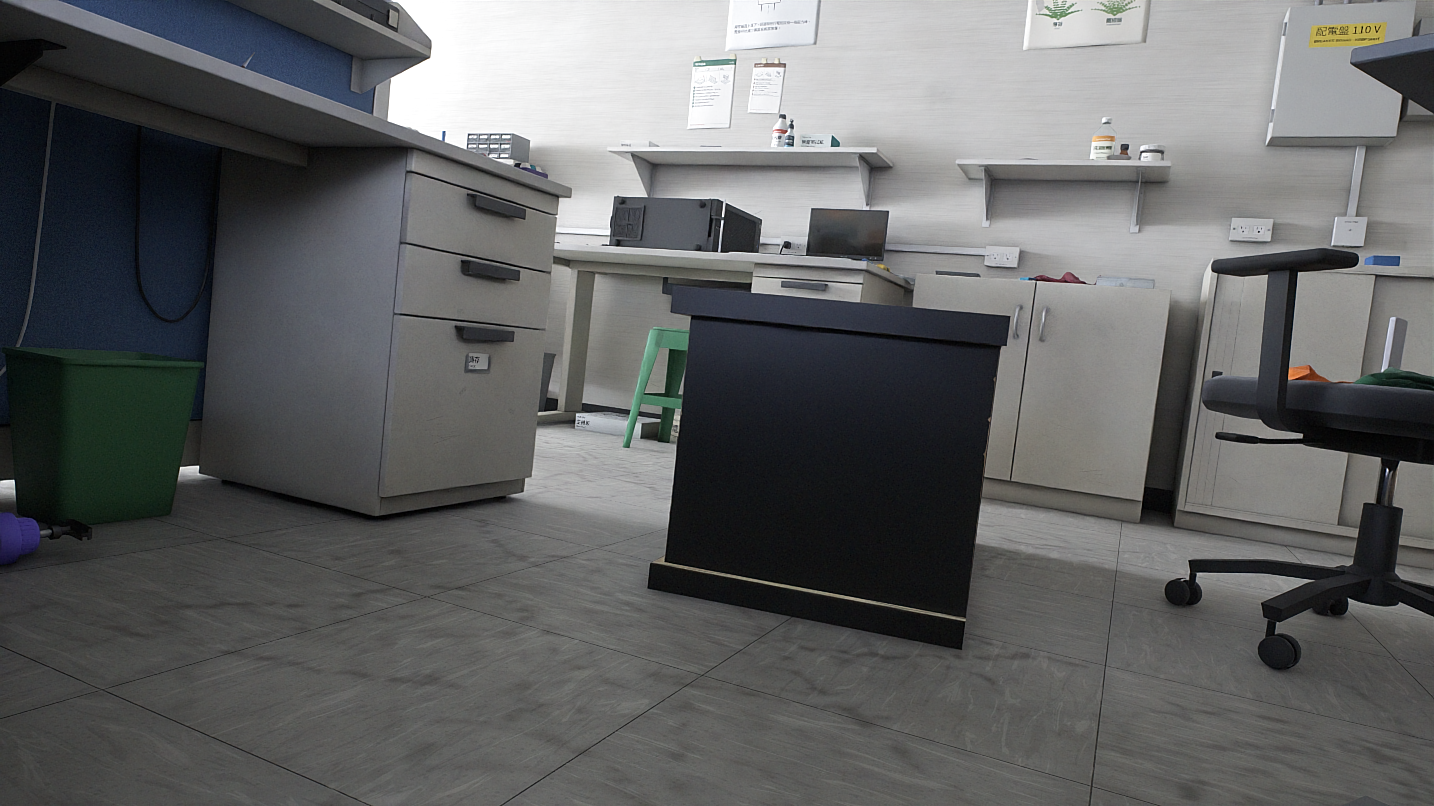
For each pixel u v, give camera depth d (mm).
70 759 754
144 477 1542
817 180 3707
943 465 1338
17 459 1474
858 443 1374
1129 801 891
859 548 1378
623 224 3397
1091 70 3255
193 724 838
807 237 3679
